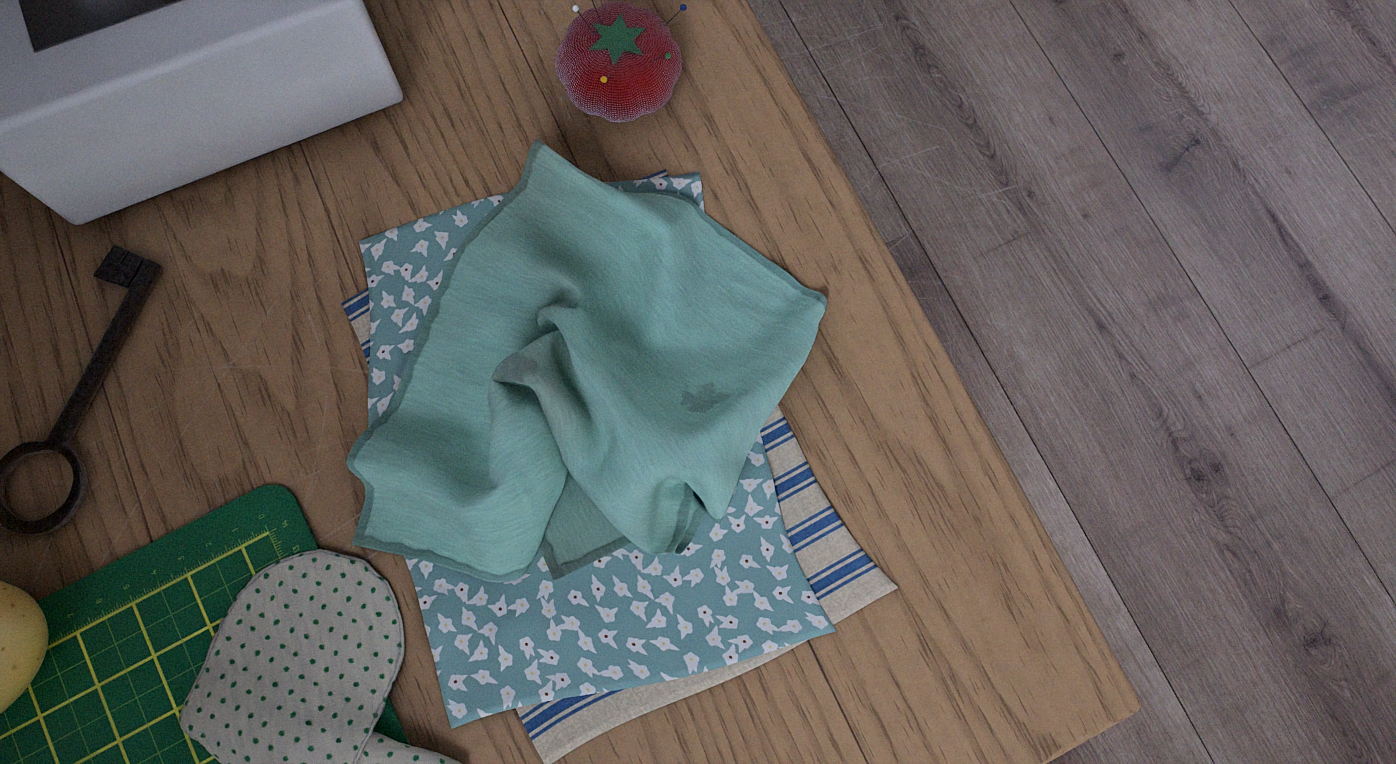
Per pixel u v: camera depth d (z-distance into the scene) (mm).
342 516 431
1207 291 1310
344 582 418
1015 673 426
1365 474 1247
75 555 420
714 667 419
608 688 414
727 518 437
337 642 411
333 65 436
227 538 423
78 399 431
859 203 488
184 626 412
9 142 390
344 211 473
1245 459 1244
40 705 400
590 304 455
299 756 385
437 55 500
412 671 414
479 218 474
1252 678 1165
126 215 467
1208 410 1261
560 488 425
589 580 427
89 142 410
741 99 501
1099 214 1335
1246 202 1353
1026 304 1291
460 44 503
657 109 481
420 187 478
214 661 404
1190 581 1196
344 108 467
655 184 484
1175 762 1133
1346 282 1325
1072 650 430
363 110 474
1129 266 1315
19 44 392
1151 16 1435
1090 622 434
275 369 448
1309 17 1450
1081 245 1320
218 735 389
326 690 402
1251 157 1374
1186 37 1428
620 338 457
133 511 427
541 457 414
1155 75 1406
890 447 452
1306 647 1179
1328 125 1397
